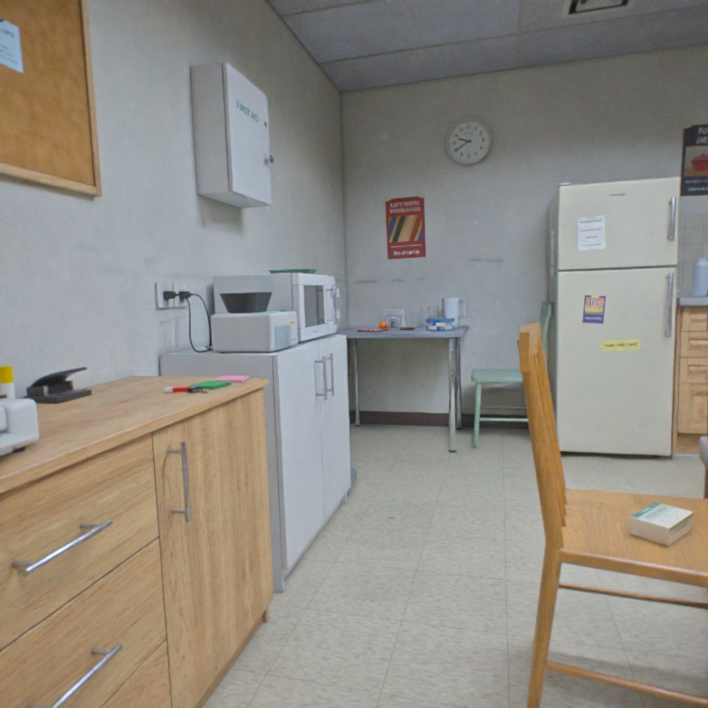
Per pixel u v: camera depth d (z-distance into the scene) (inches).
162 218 72.68
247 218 97.27
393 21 114.99
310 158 129.88
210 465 50.45
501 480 110.60
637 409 118.74
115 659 37.93
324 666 56.65
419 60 134.57
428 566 76.71
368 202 155.34
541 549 80.69
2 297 49.24
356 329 150.26
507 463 121.36
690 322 117.51
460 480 111.34
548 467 43.38
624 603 66.26
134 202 67.10
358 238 157.27
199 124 79.66
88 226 59.57
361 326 160.01
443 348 154.49
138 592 40.35
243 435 56.97
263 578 61.75
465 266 150.35
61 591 33.26
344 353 96.55
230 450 54.21
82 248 58.71
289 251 116.76
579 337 120.15
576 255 118.42
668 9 113.54
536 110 141.25
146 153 69.40
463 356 153.28
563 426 123.16
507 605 66.60
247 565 57.83
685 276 136.44
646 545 43.73
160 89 72.30
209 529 50.26
